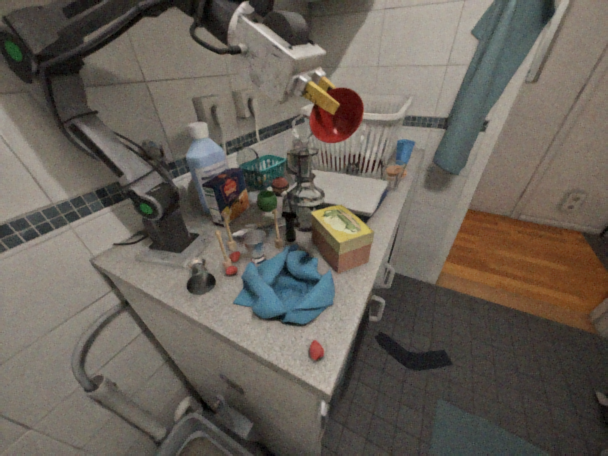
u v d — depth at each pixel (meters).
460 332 1.357
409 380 1.163
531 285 1.618
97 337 0.648
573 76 1.644
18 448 0.556
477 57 0.924
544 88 1.736
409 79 1.094
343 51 1.153
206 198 0.644
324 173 0.874
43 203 0.489
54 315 0.552
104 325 0.657
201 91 0.735
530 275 1.691
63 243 0.533
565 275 1.683
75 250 0.556
